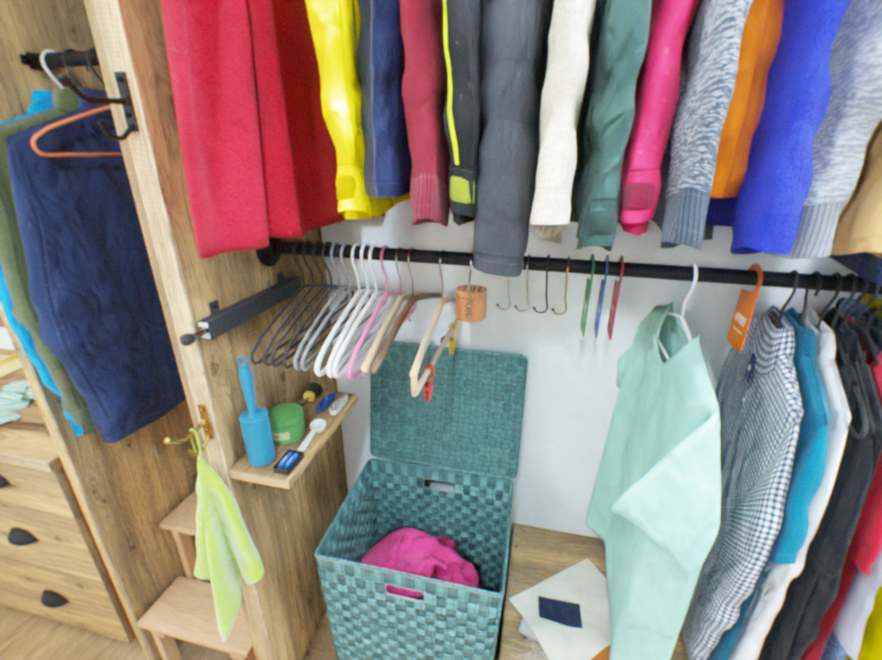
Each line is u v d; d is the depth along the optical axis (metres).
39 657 1.339
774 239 0.475
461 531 1.270
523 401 1.108
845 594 0.656
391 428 1.213
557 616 1.077
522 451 1.254
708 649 0.790
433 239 1.072
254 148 0.604
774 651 0.751
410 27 0.492
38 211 0.748
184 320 0.729
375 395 1.203
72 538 1.136
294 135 0.718
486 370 1.116
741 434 0.797
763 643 0.793
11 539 1.165
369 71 0.532
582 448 1.205
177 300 0.716
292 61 0.686
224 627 0.900
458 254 0.817
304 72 0.718
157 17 0.611
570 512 1.299
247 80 0.568
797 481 0.610
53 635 1.401
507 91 0.501
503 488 1.181
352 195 0.594
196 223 0.574
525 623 1.051
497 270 0.600
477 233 0.592
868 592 0.625
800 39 0.437
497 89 0.504
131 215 0.920
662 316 0.859
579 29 0.440
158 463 1.263
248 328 0.875
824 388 0.652
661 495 0.639
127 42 0.572
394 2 0.520
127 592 1.201
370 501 1.266
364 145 0.581
